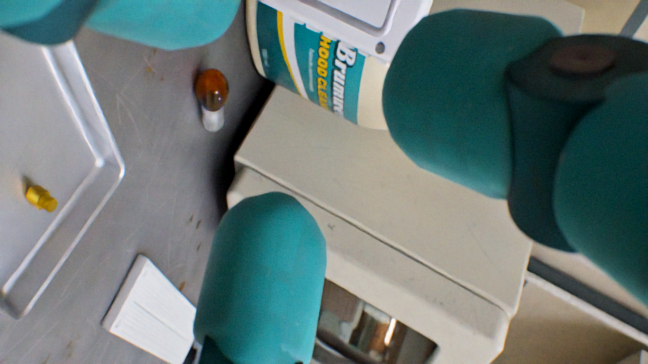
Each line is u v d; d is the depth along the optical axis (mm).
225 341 77
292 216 84
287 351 79
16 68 194
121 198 302
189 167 375
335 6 218
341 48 346
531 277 1009
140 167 311
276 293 79
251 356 76
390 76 74
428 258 383
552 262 1059
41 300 264
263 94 468
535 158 57
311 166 413
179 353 473
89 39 231
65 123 230
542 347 1314
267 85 470
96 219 286
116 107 267
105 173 262
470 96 63
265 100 479
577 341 1216
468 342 375
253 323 77
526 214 61
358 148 425
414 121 71
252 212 84
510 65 60
